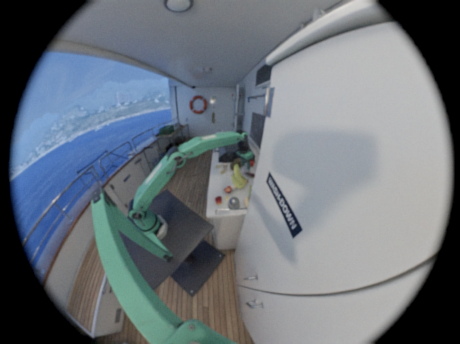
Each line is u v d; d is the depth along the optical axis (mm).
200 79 2156
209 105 3708
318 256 85
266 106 229
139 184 1797
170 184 2133
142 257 369
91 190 782
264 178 274
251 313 259
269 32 432
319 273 74
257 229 316
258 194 319
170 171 382
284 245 162
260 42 598
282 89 158
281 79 153
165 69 1160
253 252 340
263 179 281
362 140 50
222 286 808
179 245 475
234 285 822
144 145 2058
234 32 484
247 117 1960
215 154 1329
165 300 569
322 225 92
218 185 863
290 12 188
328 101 77
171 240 490
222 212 654
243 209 629
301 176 136
